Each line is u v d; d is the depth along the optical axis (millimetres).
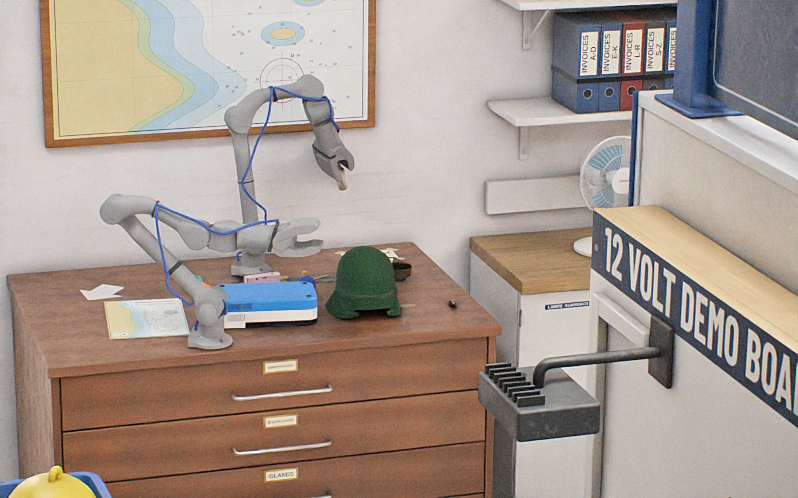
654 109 2922
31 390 5808
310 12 6114
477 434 5807
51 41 5916
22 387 6007
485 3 6289
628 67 6227
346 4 6139
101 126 6029
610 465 2923
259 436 5615
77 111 5995
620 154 6200
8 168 6007
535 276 6111
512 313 6164
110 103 6017
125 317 5722
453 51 6303
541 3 6071
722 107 2848
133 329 5631
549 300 6126
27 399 5914
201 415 5549
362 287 5692
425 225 6439
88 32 5940
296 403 5619
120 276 6074
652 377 2760
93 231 6134
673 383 2697
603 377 2911
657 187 2943
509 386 2655
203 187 6195
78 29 5929
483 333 5701
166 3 5982
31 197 6051
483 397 2717
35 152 6017
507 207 6469
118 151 6088
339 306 5734
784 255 2595
